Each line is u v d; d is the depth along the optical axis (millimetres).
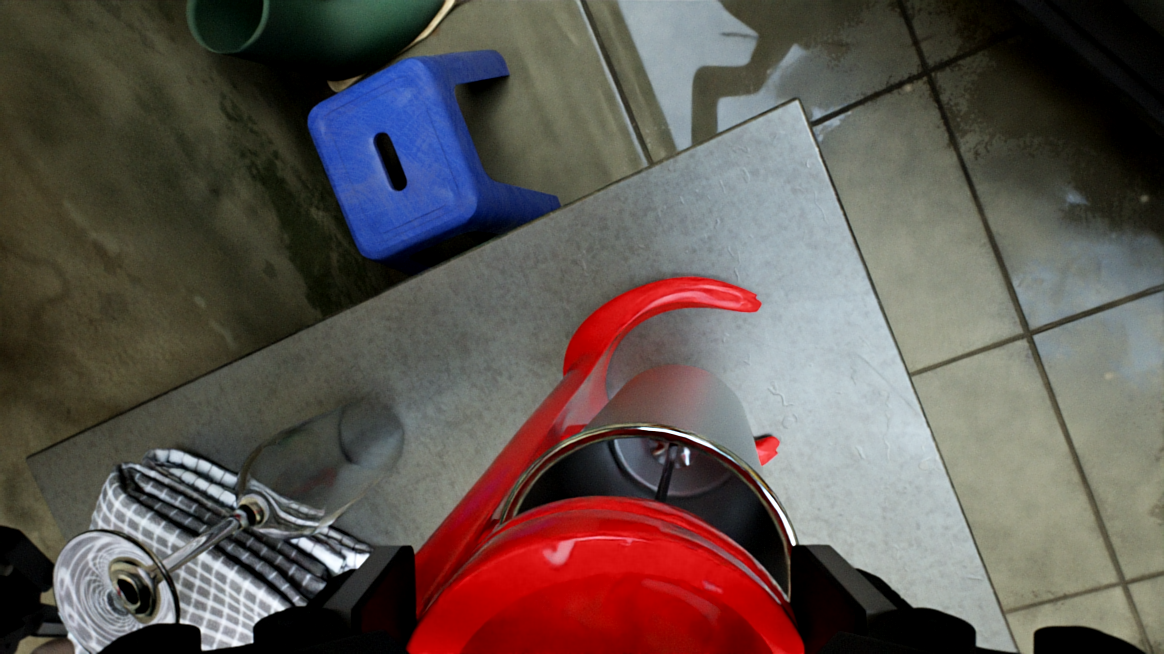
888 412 421
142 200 822
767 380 434
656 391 274
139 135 855
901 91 1069
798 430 435
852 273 413
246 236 969
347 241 1206
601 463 334
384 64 1237
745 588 143
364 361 492
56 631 373
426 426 490
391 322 482
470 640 143
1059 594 1139
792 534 202
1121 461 1087
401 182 1267
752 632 142
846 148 1098
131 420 544
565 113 1184
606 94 1165
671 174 426
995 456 1125
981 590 427
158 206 840
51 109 753
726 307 420
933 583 432
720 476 345
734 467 203
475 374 475
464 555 214
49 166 725
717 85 1125
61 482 569
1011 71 1034
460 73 1037
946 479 421
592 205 440
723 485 343
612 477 340
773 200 416
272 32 956
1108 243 1043
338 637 107
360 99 986
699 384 298
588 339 430
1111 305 1057
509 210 1053
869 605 118
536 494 240
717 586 143
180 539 459
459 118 994
